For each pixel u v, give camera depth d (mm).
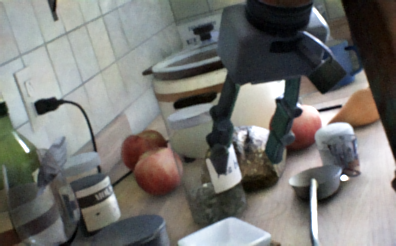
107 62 1864
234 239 1073
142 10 2173
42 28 1588
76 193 1292
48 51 1591
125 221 1143
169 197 1417
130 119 1941
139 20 2133
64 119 1594
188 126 1187
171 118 1212
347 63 1831
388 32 667
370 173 1245
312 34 779
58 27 1658
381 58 680
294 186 1186
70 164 1304
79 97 1681
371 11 689
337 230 1074
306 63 763
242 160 1302
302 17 757
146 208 1395
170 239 1218
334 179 1174
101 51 1845
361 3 705
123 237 1082
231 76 794
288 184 1304
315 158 1393
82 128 1663
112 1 1977
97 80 1788
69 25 1710
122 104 1896
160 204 1394
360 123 1477
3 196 1124
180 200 1383
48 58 1585
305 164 1377
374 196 1151
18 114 1428
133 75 2004
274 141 908
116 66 1912
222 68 1501
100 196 1302
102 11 1902
